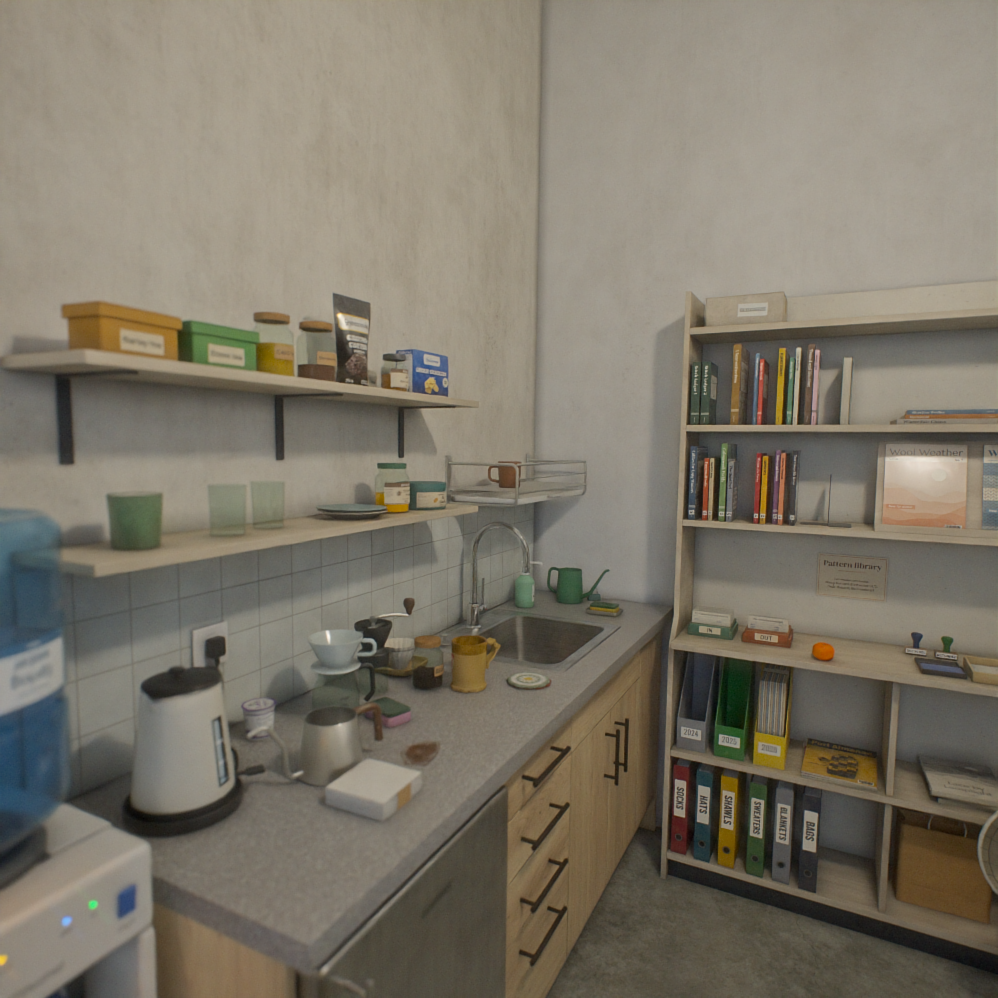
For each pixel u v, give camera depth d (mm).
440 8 2015
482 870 1227
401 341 1928
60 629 806
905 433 2186
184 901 920
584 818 1864
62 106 1083
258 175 1440
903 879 2106
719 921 2153
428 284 2035
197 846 1013
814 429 2088
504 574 2584
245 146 1406
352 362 1562
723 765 2235
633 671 2244
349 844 1022
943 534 1956
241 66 1387
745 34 2321
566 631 2327
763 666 2343
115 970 880
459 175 2160
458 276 2187
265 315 1316
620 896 2265
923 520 2015
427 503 1791
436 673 1657
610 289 2602
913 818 2168
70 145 1097
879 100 2160
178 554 1074
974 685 1866
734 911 2200
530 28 2556
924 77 2102
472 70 2197
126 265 1190
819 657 2058
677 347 2504
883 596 2248
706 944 2053
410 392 1619
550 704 1582
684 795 2315
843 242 2235
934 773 2085
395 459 1933
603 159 2576
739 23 2327
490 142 2328
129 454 1214
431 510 1792
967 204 2077
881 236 2185
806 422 2122
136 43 1187
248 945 867
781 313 2134
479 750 1340
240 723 1455
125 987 873
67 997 893
